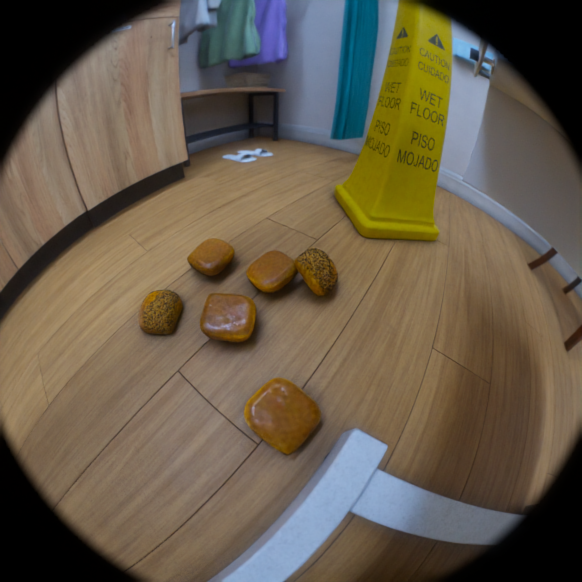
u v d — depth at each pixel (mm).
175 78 475
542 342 369
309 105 1222
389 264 525
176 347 354
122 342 346
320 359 358
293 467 246
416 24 151
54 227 432
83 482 153
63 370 278
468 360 352
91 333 347
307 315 414
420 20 134
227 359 349
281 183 819
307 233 586
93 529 94
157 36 261
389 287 472
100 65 201
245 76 1121
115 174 552
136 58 287
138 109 460
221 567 124
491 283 518
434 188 519
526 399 271
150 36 241
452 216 798
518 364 333
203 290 441
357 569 126
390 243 586
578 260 173
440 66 237
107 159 489
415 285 482
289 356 359
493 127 201
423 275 508
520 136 167
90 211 576
